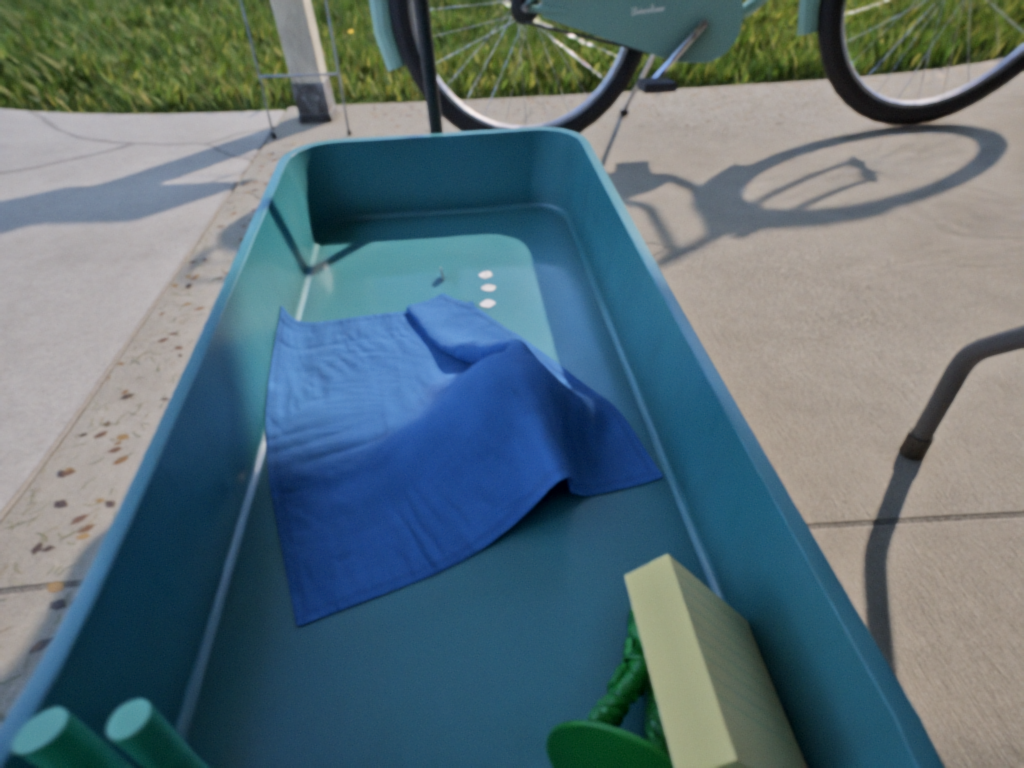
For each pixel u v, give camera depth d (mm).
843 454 867
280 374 615
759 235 1347
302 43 1831
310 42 1831
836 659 315
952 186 1493
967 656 657
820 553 340
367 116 2005
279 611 434
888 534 768
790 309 1134
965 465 848
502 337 665
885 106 1743
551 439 457
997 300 1136
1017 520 781
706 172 1606
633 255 610
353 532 480
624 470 520
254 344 584
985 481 827
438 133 850
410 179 871
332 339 671
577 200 837
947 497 809
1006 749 598
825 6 1607
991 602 701
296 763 363
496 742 368
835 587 325
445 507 486
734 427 414
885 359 1020
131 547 366
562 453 458
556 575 448
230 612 435
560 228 856
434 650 410
